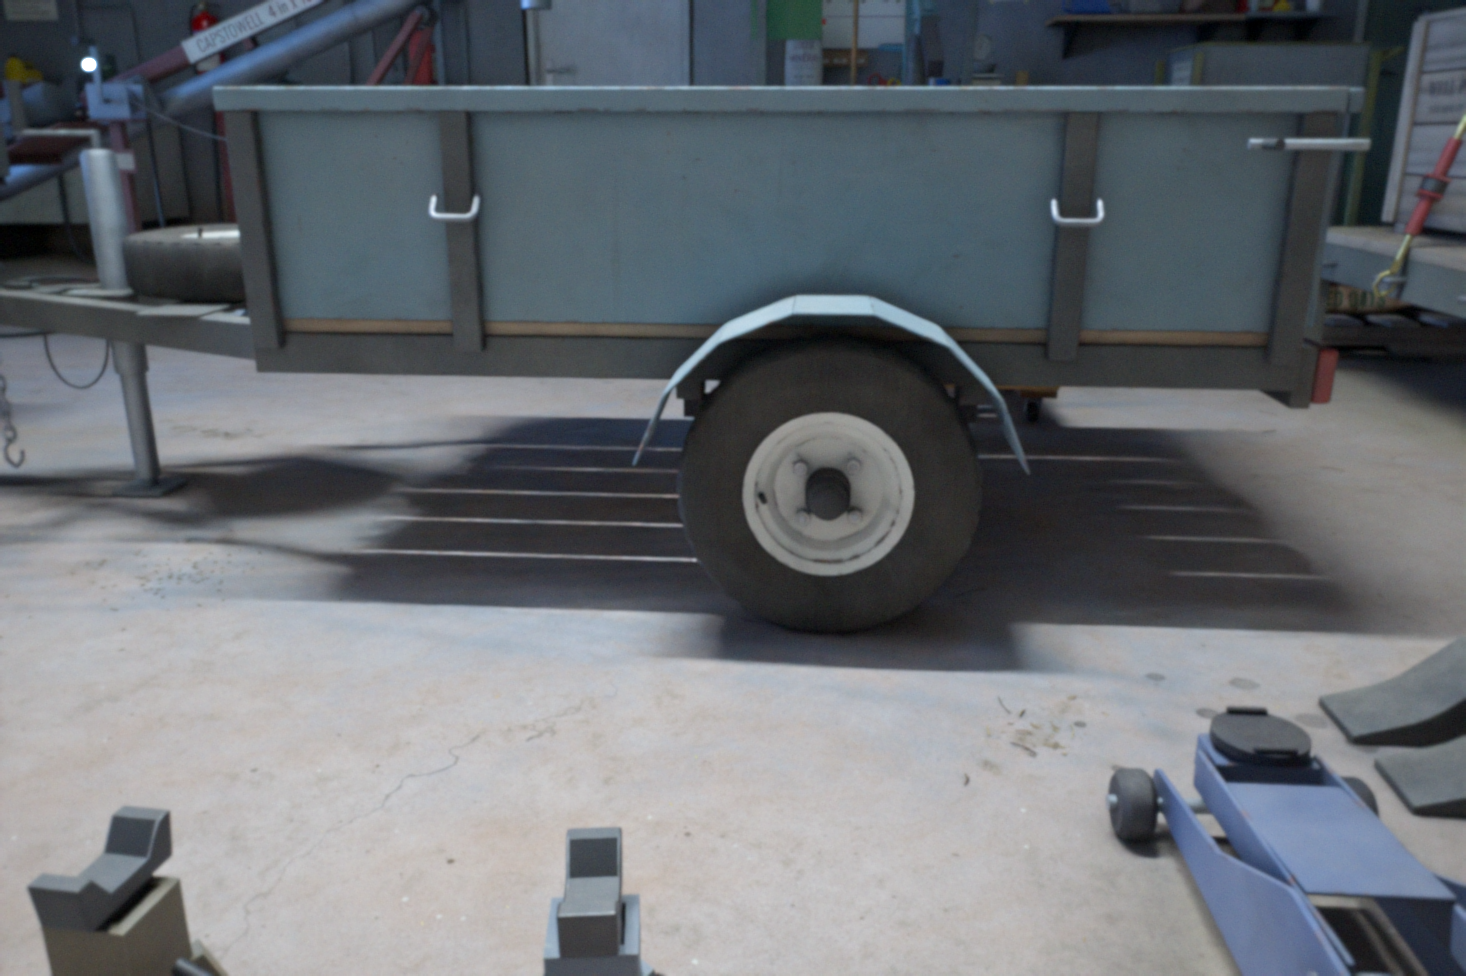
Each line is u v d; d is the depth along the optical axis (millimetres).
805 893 1065
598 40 6309
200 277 1920
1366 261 3012
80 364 3503
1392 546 1973
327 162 1589
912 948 993
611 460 2483
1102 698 1436
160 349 3751
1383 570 1864
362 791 1228
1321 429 2763
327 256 1629
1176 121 1495
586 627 1640
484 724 1369
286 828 1163
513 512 2139
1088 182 1505
